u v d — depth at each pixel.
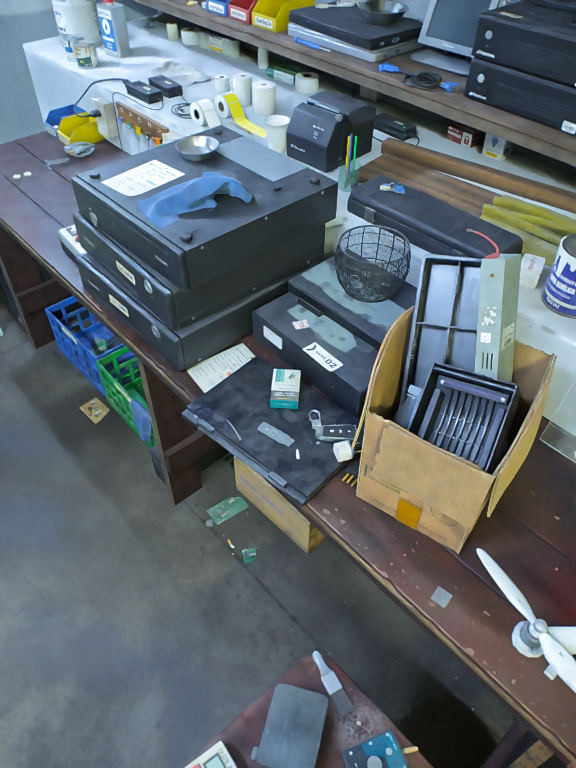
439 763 1.493
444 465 0.867
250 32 1.801
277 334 1.276
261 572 1.852
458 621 0.919
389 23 1.622
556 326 1.130
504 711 1.578
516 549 1.006
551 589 0.956
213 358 1.328
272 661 1.665
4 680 1.620
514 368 1.072
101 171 1.324
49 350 2.555
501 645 0.894
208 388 1.263
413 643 1.703
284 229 1.261
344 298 1.291
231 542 1.924
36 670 1.640
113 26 2.110
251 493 1.987
